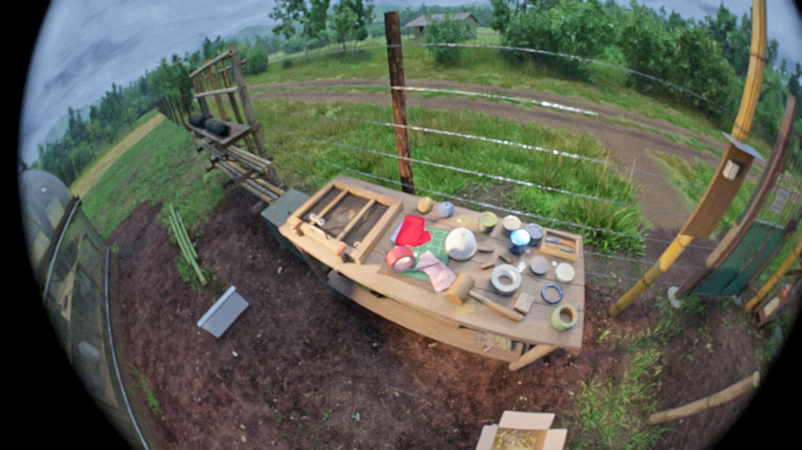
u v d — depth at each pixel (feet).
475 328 2.499
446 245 3.336
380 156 10.717
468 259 3.204
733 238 1.680
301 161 10.695
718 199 1.477
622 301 3.487
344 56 45.995
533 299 2.516
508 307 2.484
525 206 7.665
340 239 3.430
